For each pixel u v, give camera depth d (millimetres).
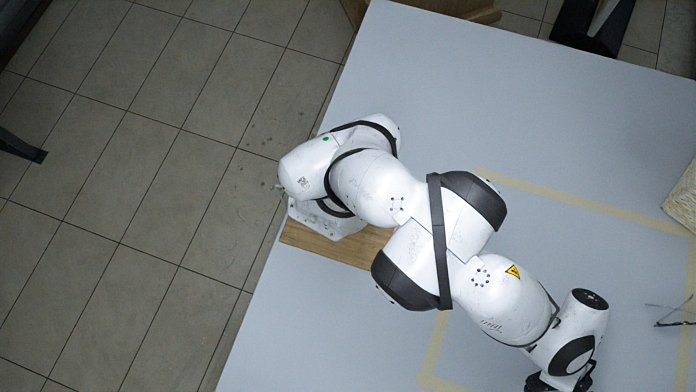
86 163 2217
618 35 2330
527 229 1232
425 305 643
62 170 2206
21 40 2466
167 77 2370
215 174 2187
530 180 1278
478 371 1117
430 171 1292
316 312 1169
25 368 1910
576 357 830
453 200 634
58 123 2292
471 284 633
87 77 2378
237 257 2053
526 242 1220
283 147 2228
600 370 1113
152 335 1947
